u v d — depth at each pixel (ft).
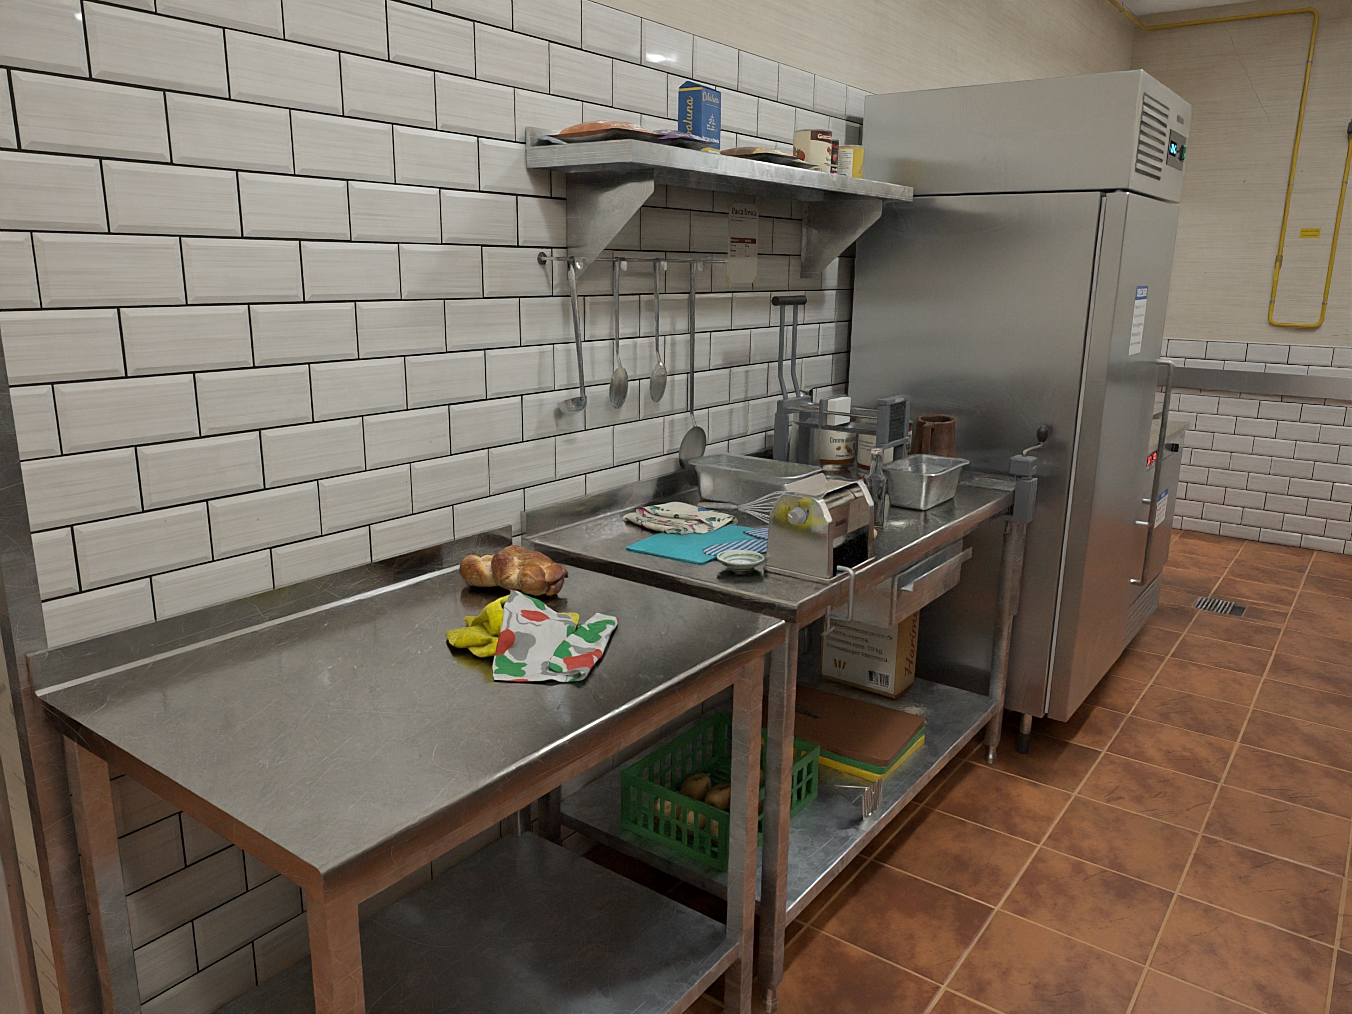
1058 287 9.090
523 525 7.116
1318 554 17.691
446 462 6.492
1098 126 8.644
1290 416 17.802
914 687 10.090
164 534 5.057
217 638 5.314
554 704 4.610
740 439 9.376
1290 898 7.948
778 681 6.063
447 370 6.380
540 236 6.859
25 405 4.455
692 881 7.005
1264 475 18.224
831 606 6.499
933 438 9.090
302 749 4.153
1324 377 17.320
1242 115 17.411
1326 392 17.343
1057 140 8.862
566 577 6.188
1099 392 9.053
